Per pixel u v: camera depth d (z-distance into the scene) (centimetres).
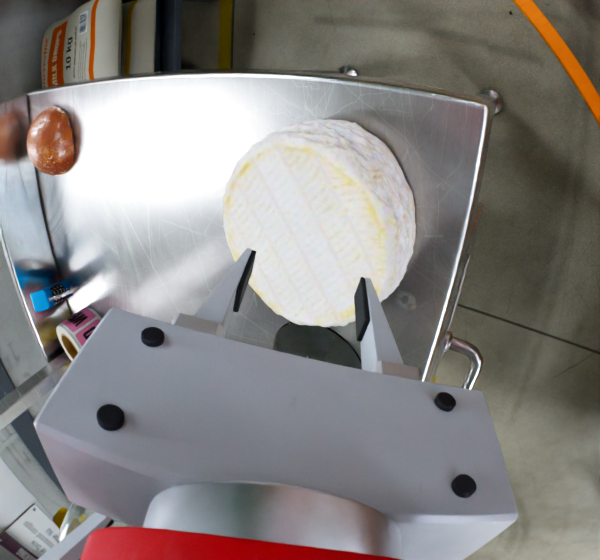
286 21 99.3
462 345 33.3
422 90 17.9
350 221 18.9
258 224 21.8
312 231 20.2
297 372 10.0
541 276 98.2
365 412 9.3
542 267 97.0
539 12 53.0
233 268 15.7
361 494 7.3
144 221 33.1
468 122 17.4
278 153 19.0
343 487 7.4
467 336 118.9
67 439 6.5
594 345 96.6
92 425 7.0
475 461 8.5
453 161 18.8
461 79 85.8
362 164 17.9
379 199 17.8
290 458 7.7
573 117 75.0
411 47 87.7
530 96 78.7
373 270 19.6
